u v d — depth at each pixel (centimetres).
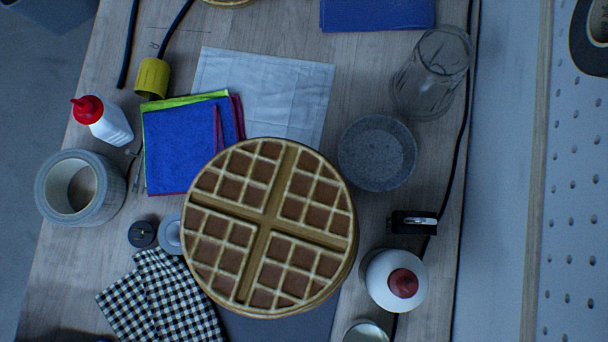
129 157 63.0
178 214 55.7
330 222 41.1
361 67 63.6
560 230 29.5
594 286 24.9
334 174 42.0
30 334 59.1
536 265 31.6
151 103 62.0
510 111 48.2
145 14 67.1
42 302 59.8
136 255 59.6
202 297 57.4
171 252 54.8
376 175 59.6
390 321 56.9
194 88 64.3
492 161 51.7
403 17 62.8
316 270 40.3
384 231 59.1
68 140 64.0
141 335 58.0
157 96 64.1
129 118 64.1
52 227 61.7
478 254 51.9
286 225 41.6
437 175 60.1
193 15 66.6
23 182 157.5
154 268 59.4
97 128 55.7
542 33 35.9
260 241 41.5
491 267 47.3
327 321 57.1
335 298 57.5
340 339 56.8
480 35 64.1
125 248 60.6
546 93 33.9
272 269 40.7
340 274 40.5
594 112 27.4
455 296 58.3
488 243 49.2
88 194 62.3
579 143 28.6
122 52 66.1
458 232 58.5
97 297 59.4
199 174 42.6
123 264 60.2
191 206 42.0
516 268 41.1
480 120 58.5
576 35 24.2
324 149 61.6
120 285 59.5
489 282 47.2
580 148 28.4
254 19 65.9
